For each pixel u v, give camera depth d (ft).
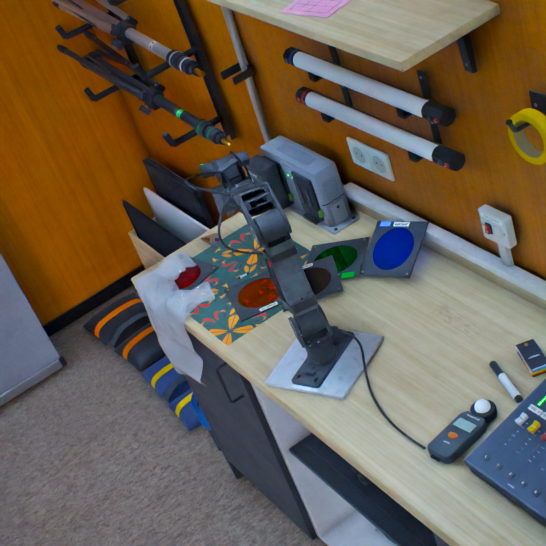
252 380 8.972
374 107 9.165
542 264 8.418
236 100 11.478
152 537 11.912
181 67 10.864
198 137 13.058
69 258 15.042
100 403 13.899
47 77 13.868
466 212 8.911
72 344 15.033
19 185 14.236
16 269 14.681
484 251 8.882
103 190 14.913
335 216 10.168
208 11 10.782
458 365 8.364
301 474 10.288
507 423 7.446
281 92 10.474
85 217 14.927
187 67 10.814
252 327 9.413
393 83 8.694
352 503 9.356
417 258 9.514
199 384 11.009
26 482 13.151
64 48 13.314
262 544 11.411
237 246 10.418
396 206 9.708
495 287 8.936
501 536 7.058
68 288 15.217
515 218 8.359
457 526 7.215
